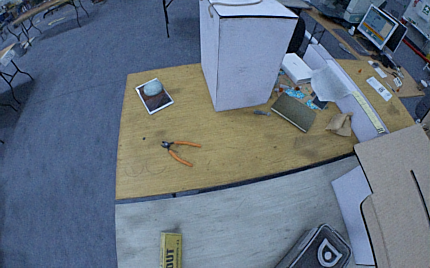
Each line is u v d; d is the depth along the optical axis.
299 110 0.769
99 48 2.458
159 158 0.661
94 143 1.547
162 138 0.707
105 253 1.061
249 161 0.660
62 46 2.640
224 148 0.687
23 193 1.222
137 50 2.356
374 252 0.159
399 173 0.216
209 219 0.550
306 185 0.608
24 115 1.743
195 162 0.656
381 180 0.219
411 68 2.690
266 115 0.774
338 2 1.523
